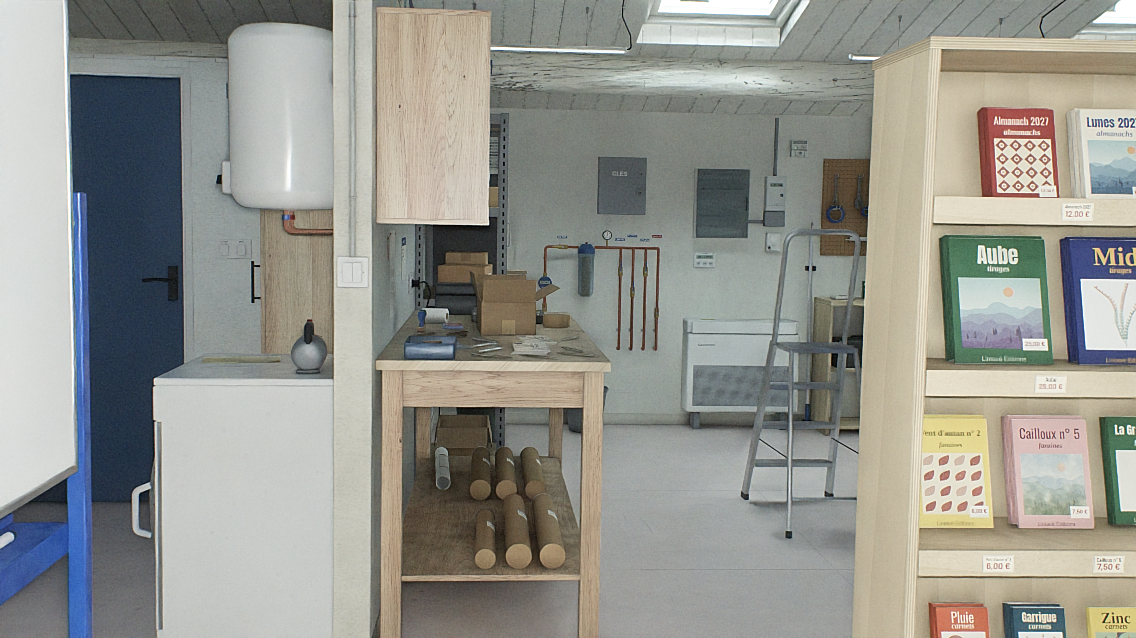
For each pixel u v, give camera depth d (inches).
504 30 231.66
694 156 282.27
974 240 86.01
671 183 282.44
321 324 175.97
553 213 280.97
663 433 275.98
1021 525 86.00
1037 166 84.53
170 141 196.91
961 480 86.23
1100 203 76.87
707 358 278.91
